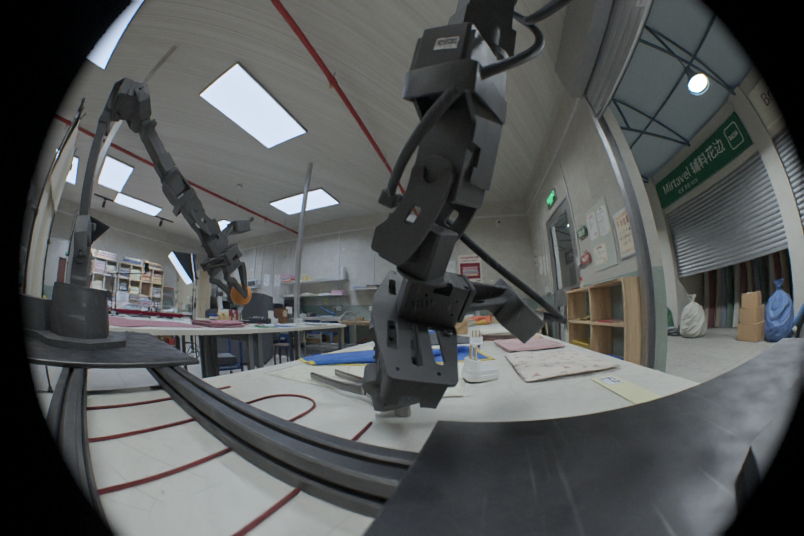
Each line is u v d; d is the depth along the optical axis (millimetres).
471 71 86
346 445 108
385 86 1811
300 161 2874
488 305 184
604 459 61
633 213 1143
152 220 3389
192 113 1434
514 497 56
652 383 178
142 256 3483
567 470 63
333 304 4866
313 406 222
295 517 68
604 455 64
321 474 88
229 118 1716
